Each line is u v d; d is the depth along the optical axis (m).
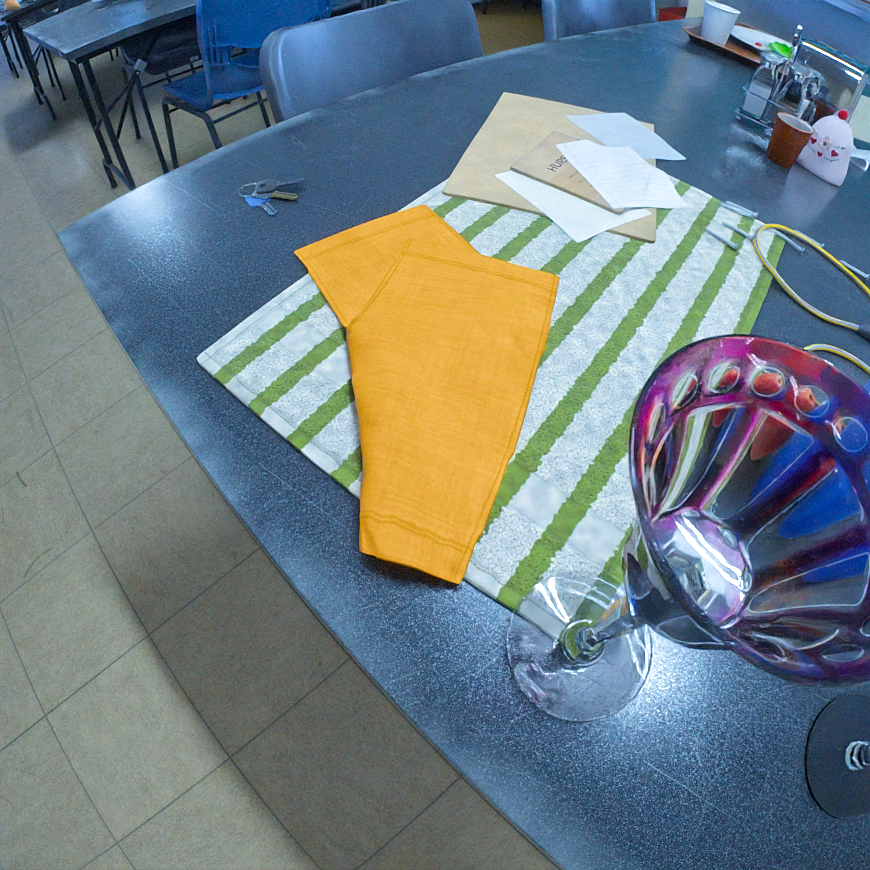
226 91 1.283
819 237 0.482
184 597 0.975
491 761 0.225
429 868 0.709
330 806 0.767
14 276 1.567
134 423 1.211
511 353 0.351
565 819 0.207
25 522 1.046
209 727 0.834
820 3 2.101
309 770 0.802
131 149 2.068
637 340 0.375
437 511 0.287
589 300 0.398
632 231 0.448
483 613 0.268
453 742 0.230
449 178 0.490
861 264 0.461
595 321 0.385
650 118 0.622
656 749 0.225
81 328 1.403
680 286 0.412
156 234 0.456
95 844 0.680
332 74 0.683
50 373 1.304
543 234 0.445
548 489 0.305
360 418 0.311
